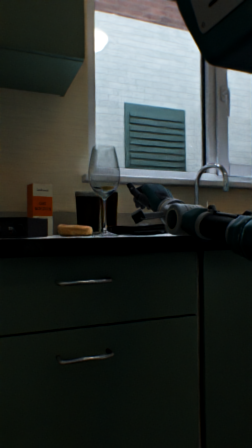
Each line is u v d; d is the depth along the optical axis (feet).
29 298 2.581
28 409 2.568
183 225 2.341
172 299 3.014
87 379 2.732
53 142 4.567
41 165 4.507
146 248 2.779
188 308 3.070
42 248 2.485
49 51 3.480
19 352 2.551
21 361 2.555
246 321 3.297
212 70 5.700
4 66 3.744
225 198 5.541
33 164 4.470
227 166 5.695
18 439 2.540
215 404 3.159
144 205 2.875
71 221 4.579
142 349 2.906
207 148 5.702
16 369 2.542
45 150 4.528
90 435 2.735
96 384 2.758
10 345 2.529
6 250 2.397
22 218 2.621
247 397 3.289
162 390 2.968
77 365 2.705
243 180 5.898
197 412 3.090
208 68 5.674
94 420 2.748
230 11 1.020
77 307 2.711
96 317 2.765
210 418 3.138
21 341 2.557
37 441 2.589
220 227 2.038
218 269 3.190
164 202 2.679
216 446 3.157
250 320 3.314
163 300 2.982
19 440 2.543
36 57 3.558
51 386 2.631
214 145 5.695
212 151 5.679
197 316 3.179
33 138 4.475
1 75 3.959
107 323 2.800
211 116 5.681
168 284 3.002
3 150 4.341
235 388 3.241
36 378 2.592
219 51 1.115
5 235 2.654
